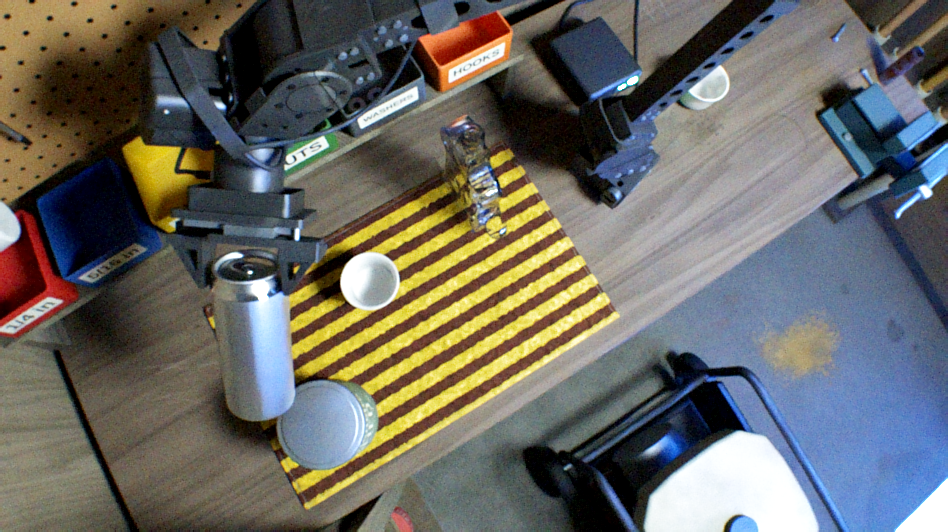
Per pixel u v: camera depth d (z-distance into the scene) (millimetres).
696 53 550
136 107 574
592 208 846
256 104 350
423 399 768
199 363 771
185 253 436
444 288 805
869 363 1701
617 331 804
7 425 617
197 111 348
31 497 591
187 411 754
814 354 1701
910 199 821
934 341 1726
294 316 787
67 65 468
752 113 897
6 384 655
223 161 410
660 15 935
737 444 1181
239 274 448
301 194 456
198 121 364
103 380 758
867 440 1641
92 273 619
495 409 773
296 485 734
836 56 935
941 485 1610
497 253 820
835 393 1674
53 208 646
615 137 659
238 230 415
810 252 1782
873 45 947
